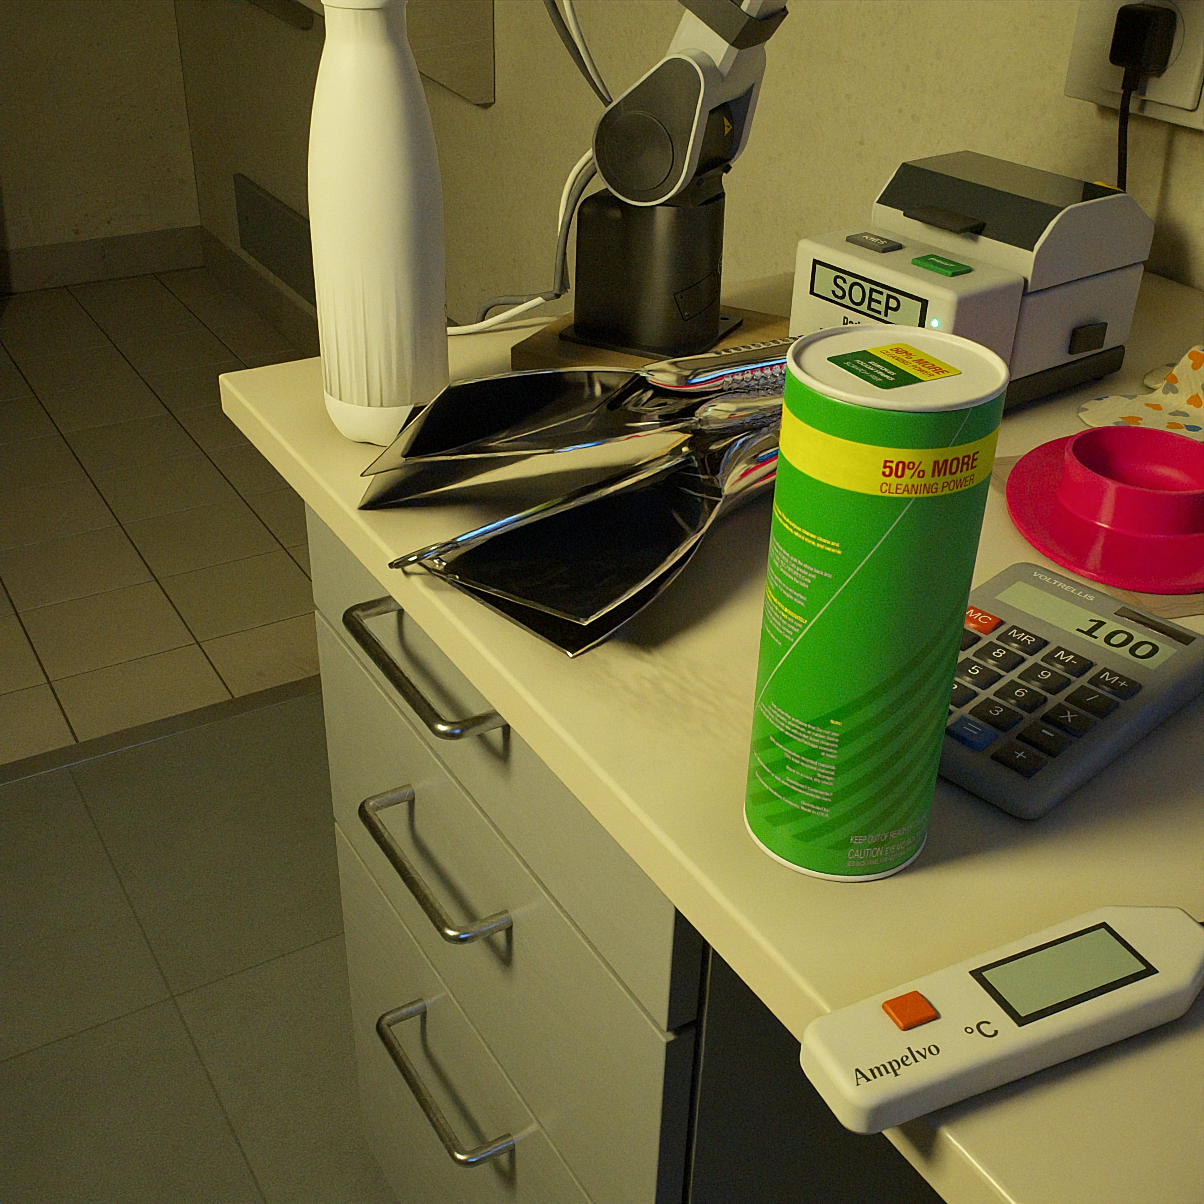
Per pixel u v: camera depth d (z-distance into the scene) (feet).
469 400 1.993
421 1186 3.615
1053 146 3.788
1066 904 1.589
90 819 5.390
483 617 2.087
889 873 1.617
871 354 1.436
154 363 9.366
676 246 2.775
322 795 5.545
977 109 3.983
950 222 2.679
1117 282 2.807
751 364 2.355
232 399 2.820
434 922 2.550
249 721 5.955
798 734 1.537
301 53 8.297
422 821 2.865
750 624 2.087
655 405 2.319
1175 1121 1.337
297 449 2.571
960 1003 1.384
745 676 1.968
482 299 7.024
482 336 3.089
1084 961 1.433
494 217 6.693
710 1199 2.381
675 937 2.017
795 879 1.614
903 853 1.615
